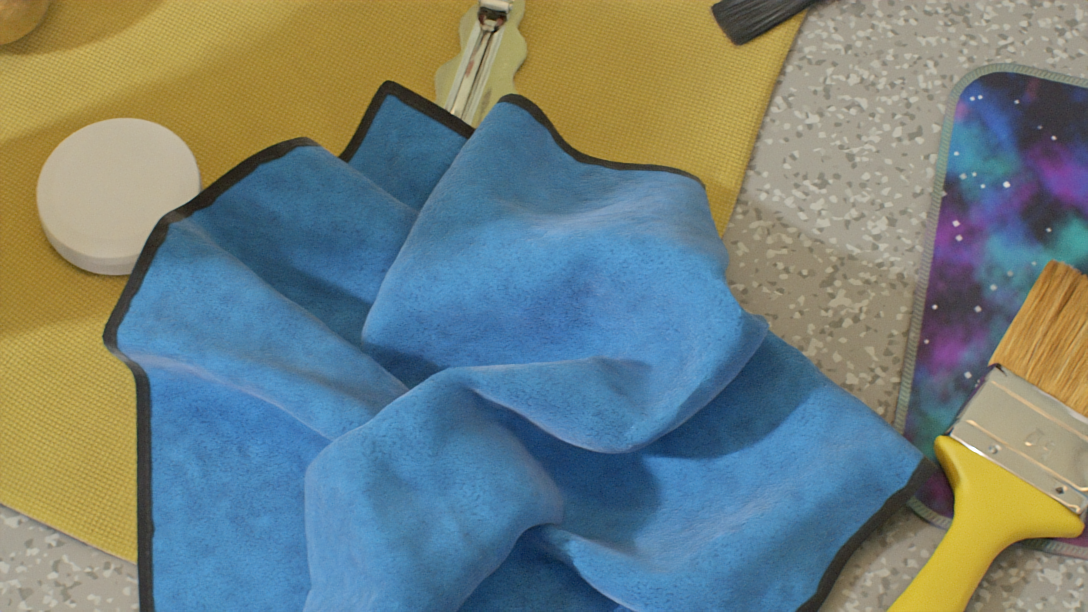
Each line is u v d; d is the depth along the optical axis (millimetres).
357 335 691
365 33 749
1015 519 653
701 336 649
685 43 751
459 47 747
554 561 655
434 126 712
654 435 642
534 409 637
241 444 672
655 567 637
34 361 686
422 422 627
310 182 690
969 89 743
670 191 700
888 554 663
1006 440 664
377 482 621
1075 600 657
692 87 742
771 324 700
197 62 742
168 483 665
